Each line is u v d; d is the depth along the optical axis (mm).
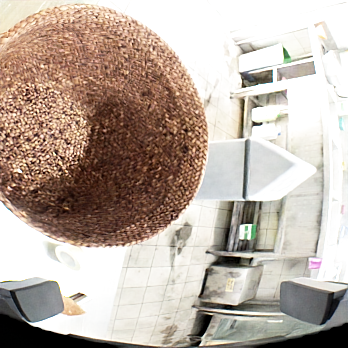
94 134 453
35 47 376
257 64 3048
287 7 4575
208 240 1744
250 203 2077
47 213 272
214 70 2703
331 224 1709
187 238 1595
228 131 2537
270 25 3079
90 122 458
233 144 1400
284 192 1321
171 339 708
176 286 1261
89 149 434
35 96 394
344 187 2016
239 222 1851
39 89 404
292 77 2878
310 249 1323
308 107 2232
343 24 2867
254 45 3329
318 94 2268
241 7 3905
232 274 1425
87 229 255
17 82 378
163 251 1382
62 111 423
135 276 1114
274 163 1223
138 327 744
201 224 1769
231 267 1504
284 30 3019
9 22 401
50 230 191
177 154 415
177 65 428
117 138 459
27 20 245
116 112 477
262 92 2604
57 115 413
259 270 1558
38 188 330
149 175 399
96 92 473
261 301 1327
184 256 1484
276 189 1214
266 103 3114
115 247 218
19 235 267
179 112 442
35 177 339
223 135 2446
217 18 3148
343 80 2832
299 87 2419
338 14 2767
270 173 1199
